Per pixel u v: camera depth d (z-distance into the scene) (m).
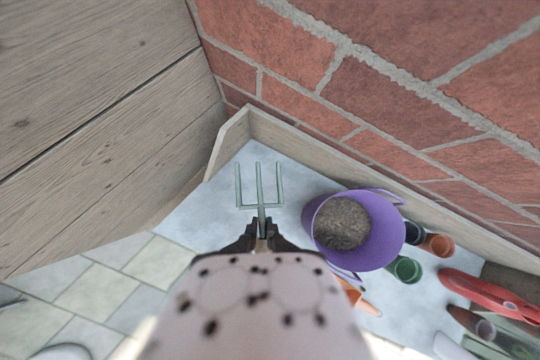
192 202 0.383
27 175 0.159
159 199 0.432
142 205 0.382
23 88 0.120
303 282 0.072
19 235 0.196
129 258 1.055
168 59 0.189
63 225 0.238
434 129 0.172
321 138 0.302
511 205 0.229
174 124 0.275
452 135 0.169
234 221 0.390
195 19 0.182
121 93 0.175
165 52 0.181
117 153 0.225
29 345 0.899
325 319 0.055
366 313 0.399
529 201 0.206
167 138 0.286
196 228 0.373
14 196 0.163
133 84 0.178
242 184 0.411
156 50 0.173
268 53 0.180
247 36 0.172
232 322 0.053
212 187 0.397
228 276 0.075
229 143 0.325
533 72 0.101
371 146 0.253
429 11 0.097
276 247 0.111
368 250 0.345
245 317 0.054
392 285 0.424
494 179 0.198
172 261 1.092
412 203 0.338
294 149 0.364
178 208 0.375
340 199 0.384
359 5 0.109
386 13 0.107
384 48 0.125
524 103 0.117
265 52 0.180
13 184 0.156
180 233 0.366
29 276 0.956
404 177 0.294
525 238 0.297
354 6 0.111
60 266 0.989
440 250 0.399
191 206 0.381
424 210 0.344
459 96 0.132
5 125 0.125
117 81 0.164
